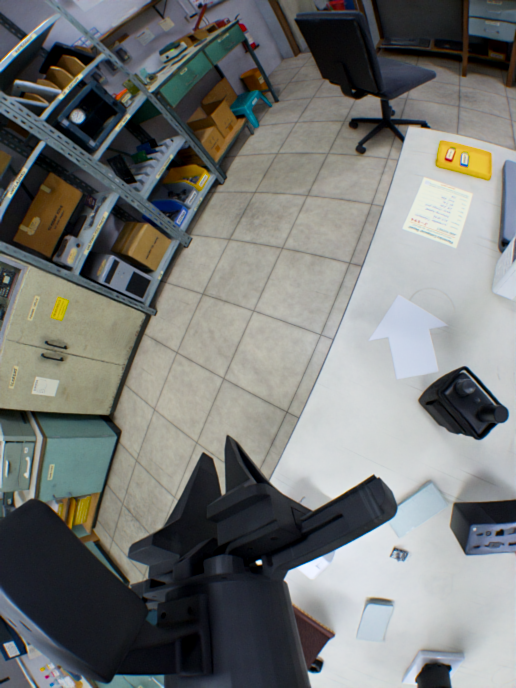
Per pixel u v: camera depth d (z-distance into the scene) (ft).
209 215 5.620
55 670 2.034
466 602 0.788
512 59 1.982
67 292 3.766
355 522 0.265
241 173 5.506
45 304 3.495
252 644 0.186
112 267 4.401
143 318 5.400
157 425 5.066
